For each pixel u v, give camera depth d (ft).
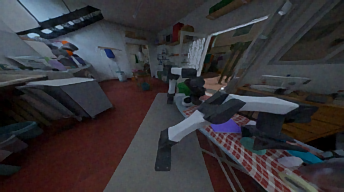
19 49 6.778
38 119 4.525
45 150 3.638
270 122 1.062
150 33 13.002
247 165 1.118
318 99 3.390
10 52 6.188
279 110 0.891
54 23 7.768
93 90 4.741
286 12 4.056
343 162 0.903
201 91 1.477
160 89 10.281
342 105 3.217
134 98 7.796
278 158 1.229
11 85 3.861
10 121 4.236
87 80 4.556
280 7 3.617
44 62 6.279
